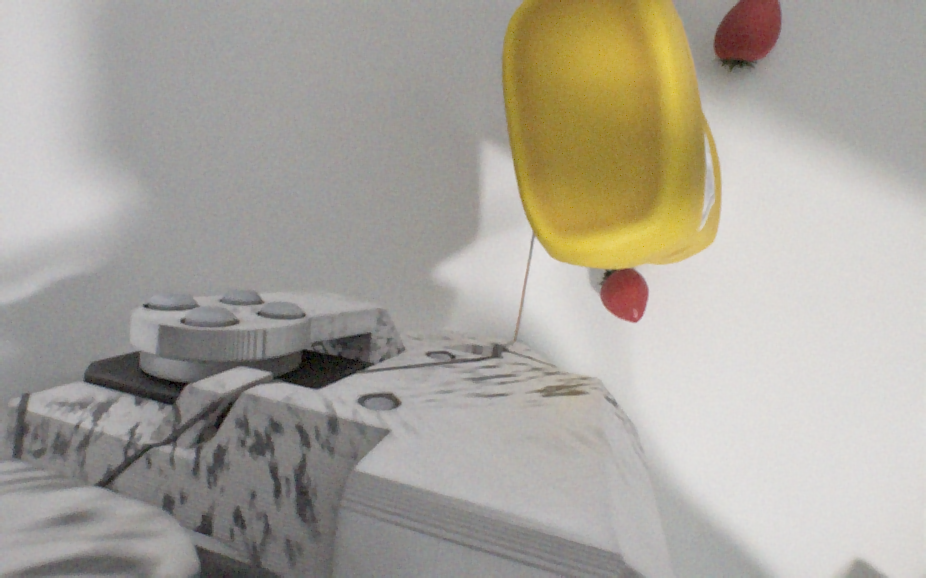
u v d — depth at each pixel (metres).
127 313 0.098
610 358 0.247
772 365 0.209
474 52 0.181
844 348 0.195
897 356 0.186
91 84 0.085
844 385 0.195
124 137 0.091
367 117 0.142
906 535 0.188
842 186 0.192
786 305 0.205
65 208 0.085
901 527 0.188
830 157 0.193
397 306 0.175
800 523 0.207
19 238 0.081
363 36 0.134
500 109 0.207
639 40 0.098
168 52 0.094
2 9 0.073
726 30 0.192
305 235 0.132
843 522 0.198
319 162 0.131
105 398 0.051
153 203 0.098
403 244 0.170
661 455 0.237
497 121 0.207
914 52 0.178
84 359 0.093
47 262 0.085
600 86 0.103
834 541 0.200
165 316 0.056
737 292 0.214
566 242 0.108
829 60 0.192
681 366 0.229
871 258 0.188
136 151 0.093
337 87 0.131
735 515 0.220
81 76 0.083
